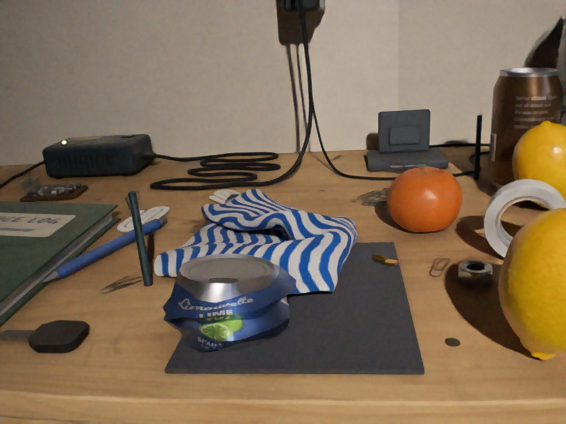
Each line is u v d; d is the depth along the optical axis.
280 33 0.707
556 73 0.461
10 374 0.273
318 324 0.297
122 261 0.413
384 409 0.237
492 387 0.240
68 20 0.728
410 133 0.648
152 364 0.276
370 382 0.250
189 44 0.724
